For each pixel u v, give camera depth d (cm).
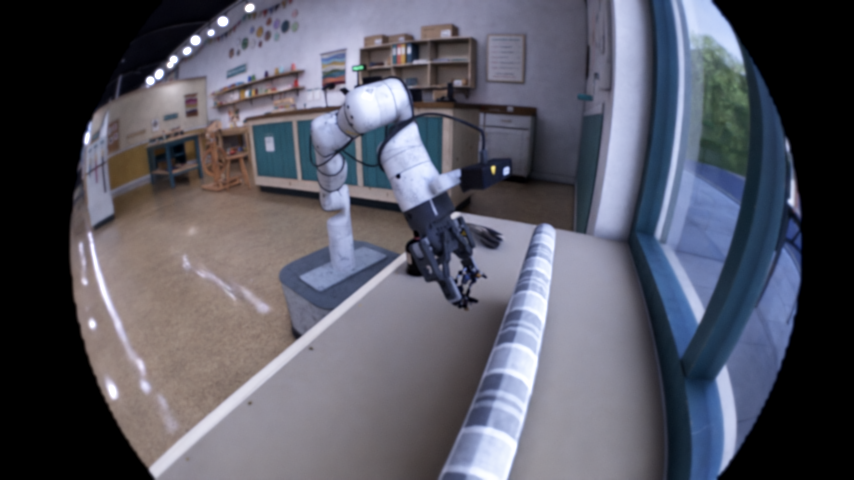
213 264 181.3
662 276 64.8
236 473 28.5
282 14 469.5
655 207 86.3
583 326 60.1
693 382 34.6
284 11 465.1
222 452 30.9
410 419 41.2
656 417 37.0
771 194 21.9
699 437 25.2
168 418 72.7
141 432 58.6
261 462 31.4
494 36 358.2
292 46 490.1
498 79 381.1
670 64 66.8
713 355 32.7
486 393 23.7
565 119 367.8
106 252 187.2
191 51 631.4
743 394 74.9
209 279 163.8
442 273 44.3
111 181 441.4
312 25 456.3
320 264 125.2
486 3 342.9
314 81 500.9
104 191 248.9
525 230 108.2
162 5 260.6
